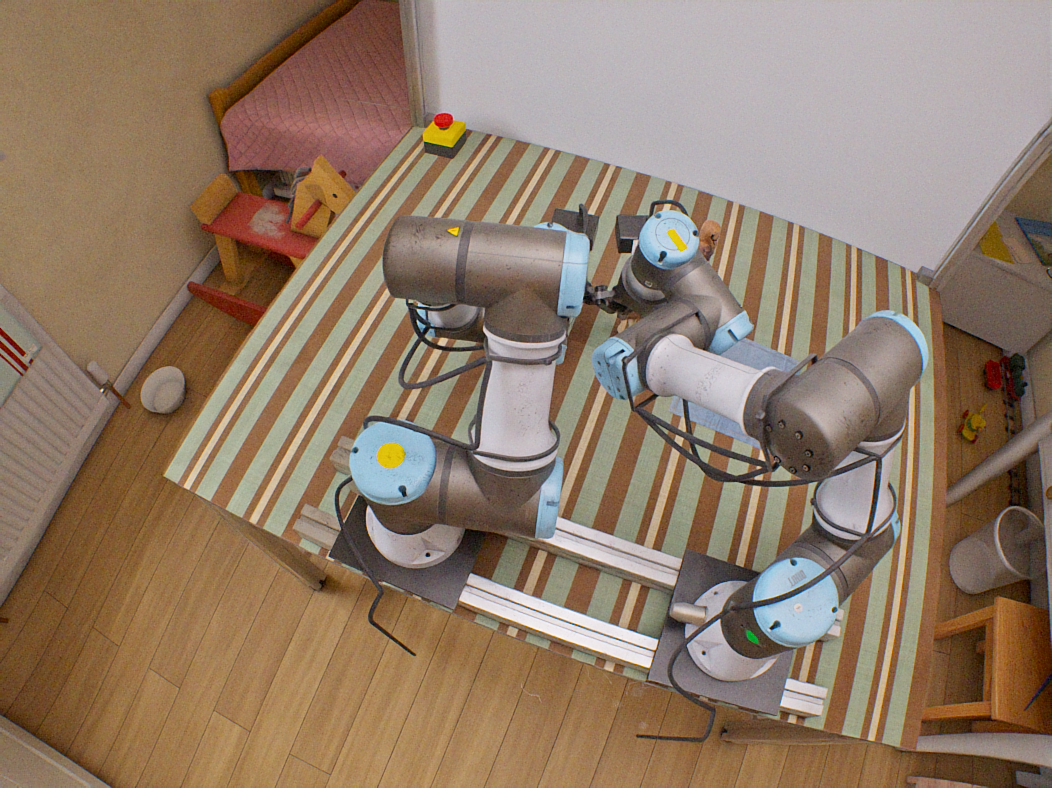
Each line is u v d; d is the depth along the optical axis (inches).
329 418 35.66
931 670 55.67
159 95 57.74
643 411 23.21
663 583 29.91
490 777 51.19
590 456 34.99
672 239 24.35
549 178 46.65
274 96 68.09
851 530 21.72
